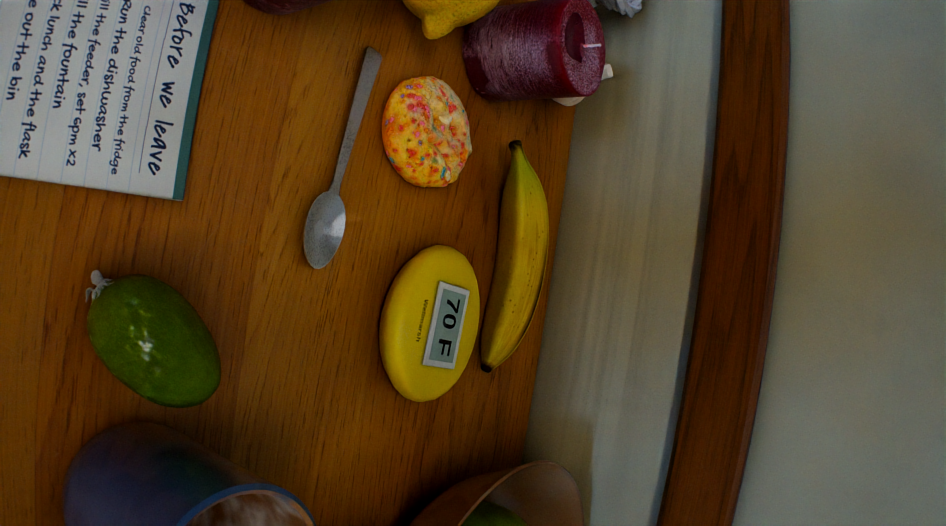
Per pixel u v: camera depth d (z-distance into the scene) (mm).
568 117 570
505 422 534
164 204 275
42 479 231
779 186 458
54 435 237
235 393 318
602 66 445
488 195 481
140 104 255
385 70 381
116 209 256
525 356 549
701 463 463
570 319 563
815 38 461
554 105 548
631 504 506
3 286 215
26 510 224
